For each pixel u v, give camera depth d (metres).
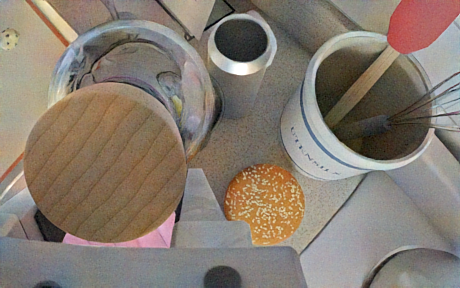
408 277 0.329
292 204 0.368
